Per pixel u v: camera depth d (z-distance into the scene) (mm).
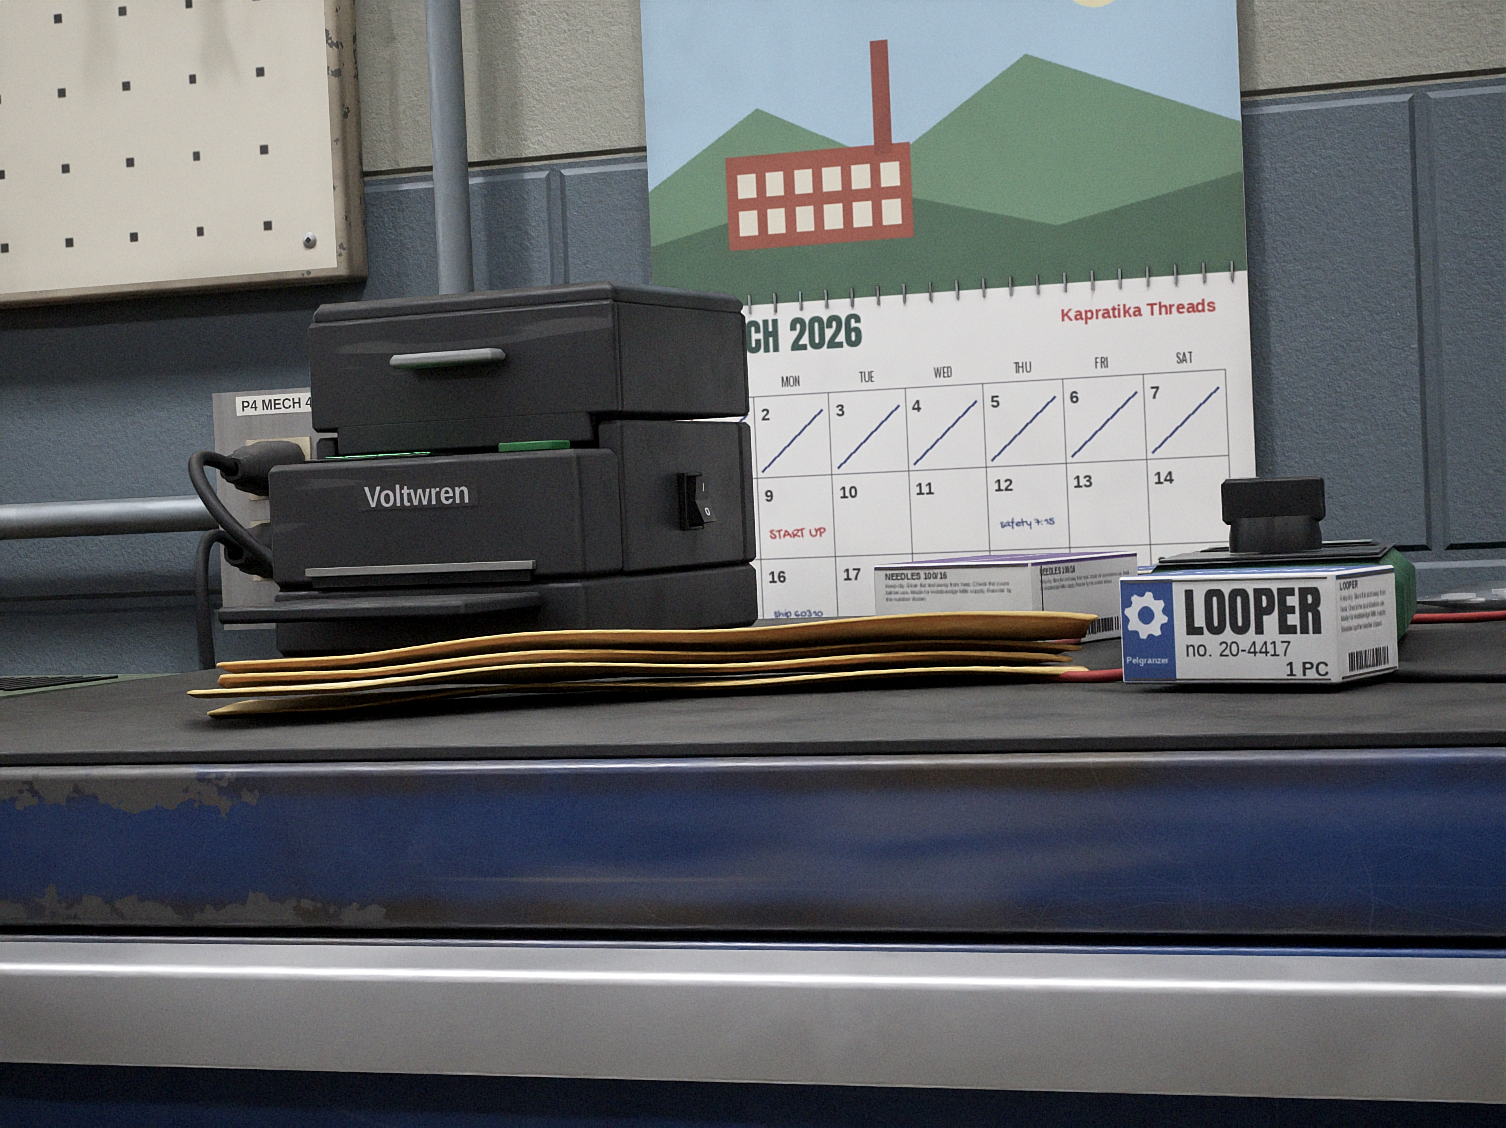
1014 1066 579
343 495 992
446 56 1314
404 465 981
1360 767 583
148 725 766
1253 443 1216
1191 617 708
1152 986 570
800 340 1283
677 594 1018
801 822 625
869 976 591
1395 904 582
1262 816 591
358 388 1024
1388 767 582
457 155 1316
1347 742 590
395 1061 627
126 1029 650
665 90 1302
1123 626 719
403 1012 626
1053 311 1244
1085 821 603
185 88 1364
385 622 987
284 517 1003
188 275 1367
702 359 1043
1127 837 600
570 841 643
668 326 1018
